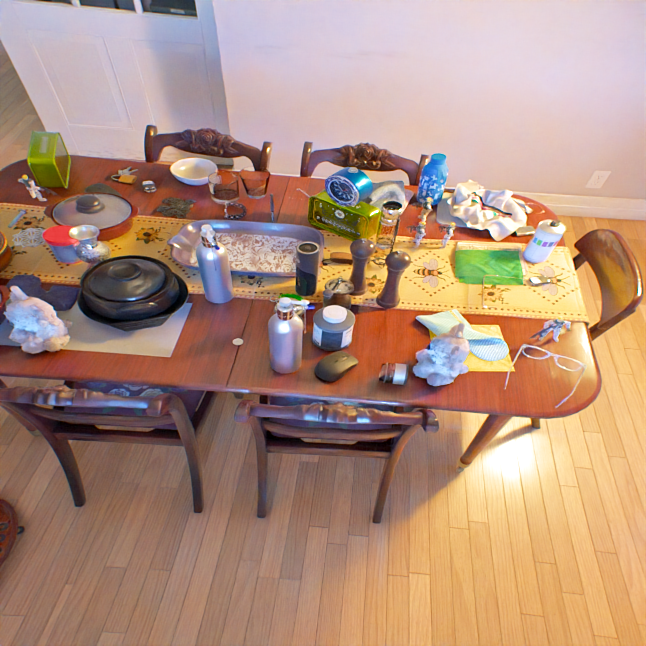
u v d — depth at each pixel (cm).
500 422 154.2
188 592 163.2
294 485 185.7
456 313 144.8
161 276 135.2
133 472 186.3
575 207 293.1
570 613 165.6
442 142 267.2
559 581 171.0
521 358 136.2
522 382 131.2
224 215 168.2
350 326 128.1
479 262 156.2
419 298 148.5
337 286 135.8
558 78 238.4
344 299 140.4
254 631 157.7
